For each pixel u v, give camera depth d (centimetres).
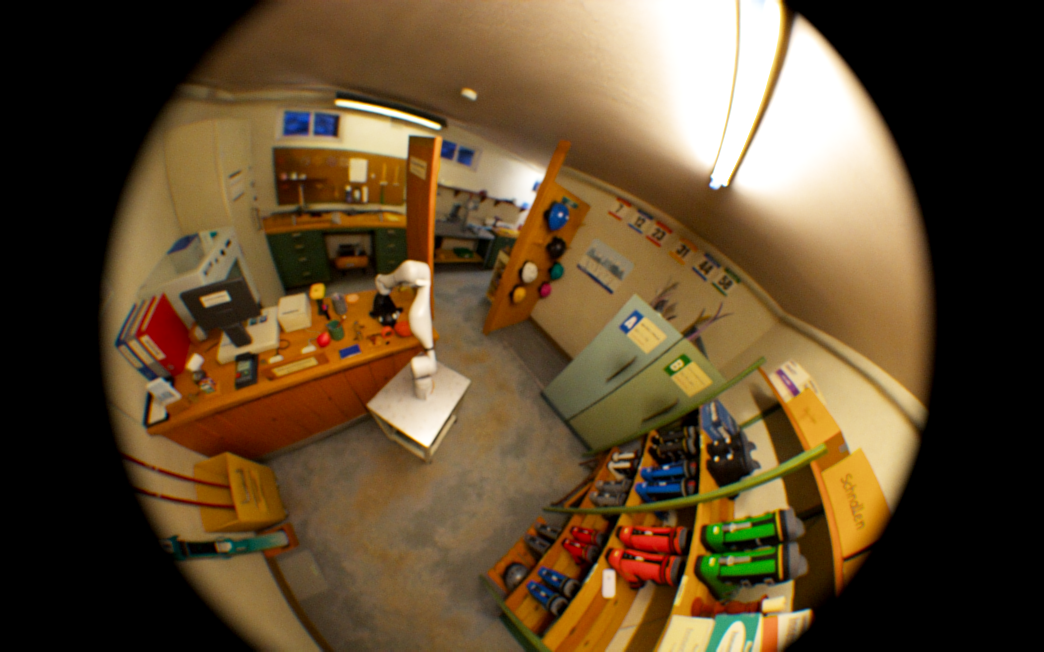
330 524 66.8
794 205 24.3
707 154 40.5
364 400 107.8
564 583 53.1
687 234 145.7
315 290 75.5
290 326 66.7
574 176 204.8
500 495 130.8
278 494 54.9
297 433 77.0
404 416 81.9
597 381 161.0
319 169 135.7
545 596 49.2
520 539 106.3
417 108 138.3
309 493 72.5
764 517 21.1
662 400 123.5
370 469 106.2
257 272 91.9
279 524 45.8
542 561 72.8
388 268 251.9
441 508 108.5
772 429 56.3
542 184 139.3
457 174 263.6
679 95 25.2
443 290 292.6
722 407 80.9
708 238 124.0
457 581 73.6
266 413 53.8
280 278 146.1
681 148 48.1
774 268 65.3
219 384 32.4
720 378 92.3
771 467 42.8
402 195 232.6
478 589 72.9
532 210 153.5
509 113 99.0
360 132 139.3
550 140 128.4
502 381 216.4
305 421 77.8
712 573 19.4
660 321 114.4
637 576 38.2
